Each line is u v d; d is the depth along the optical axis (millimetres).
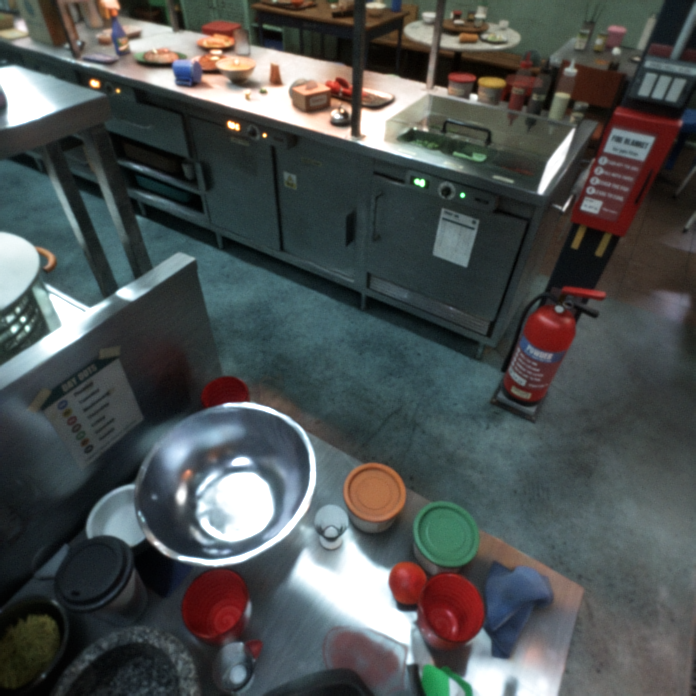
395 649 663
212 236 2881
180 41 2598
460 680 616
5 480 620
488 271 1824
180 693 583
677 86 1075
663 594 1523
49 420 641
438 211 1783
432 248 1899
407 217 1874
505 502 1728
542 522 1679
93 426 713
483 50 3240
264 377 2111
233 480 812
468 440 1910
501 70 4372
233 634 600
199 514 768
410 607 701
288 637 670
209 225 2634
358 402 2029
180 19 5866
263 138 1976
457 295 1975
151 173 2637
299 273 2648
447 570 703
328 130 1801
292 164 2080
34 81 606
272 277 2616
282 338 2287
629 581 1548
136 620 679
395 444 1888
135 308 686
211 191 2456
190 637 666
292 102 1996
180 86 2096
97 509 743
